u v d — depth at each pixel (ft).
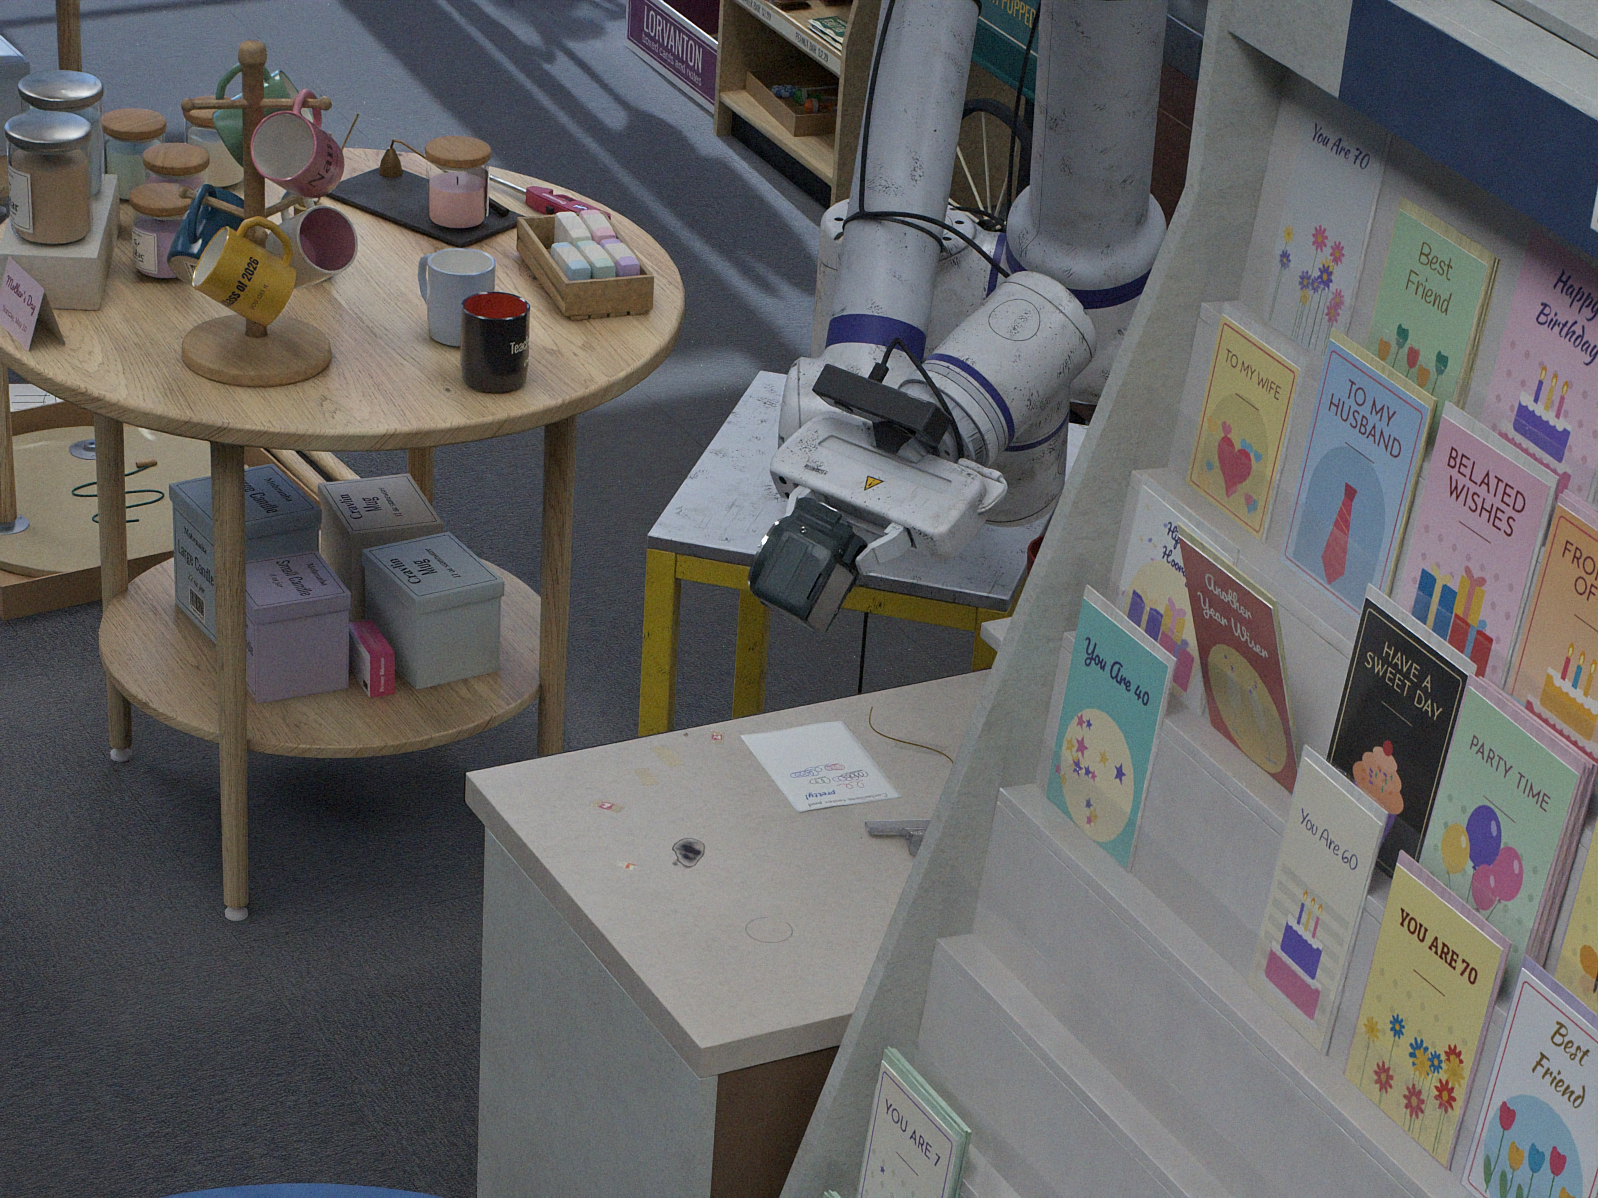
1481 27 8.853
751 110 24.224
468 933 16.794
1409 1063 9.285
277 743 16.328
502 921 11.903
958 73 11.294
